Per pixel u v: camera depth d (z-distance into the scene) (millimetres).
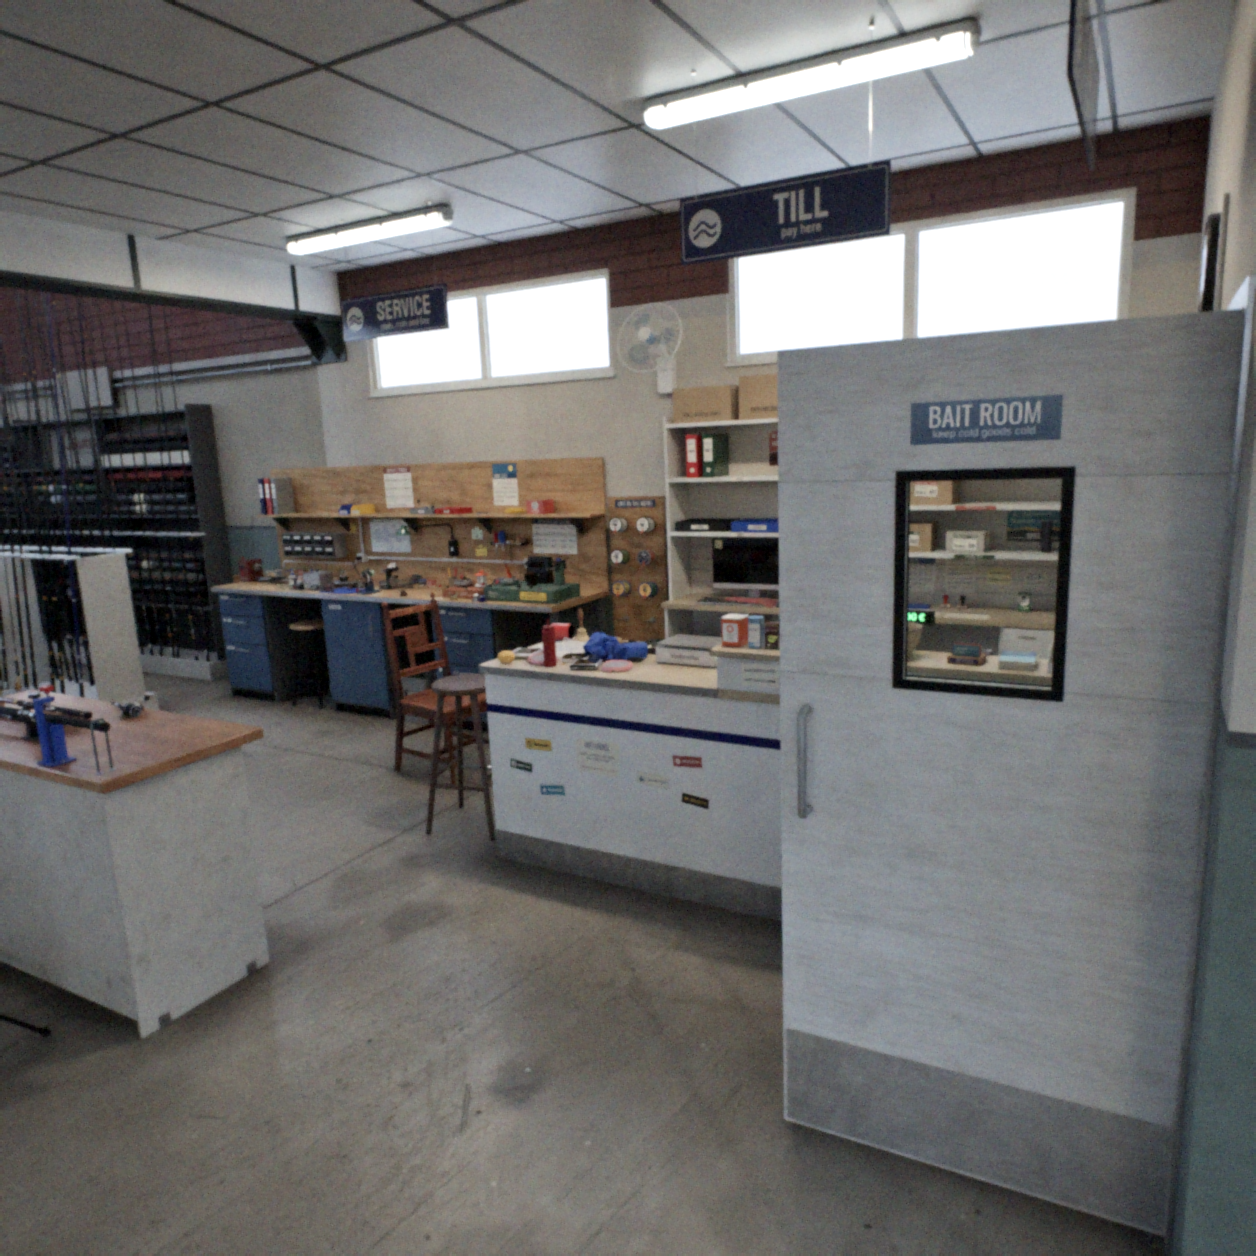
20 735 3327
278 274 6372
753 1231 2171
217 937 3223
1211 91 3846
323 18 2882
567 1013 3040
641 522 5832
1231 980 1663
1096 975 2048
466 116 3772
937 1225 2166
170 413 7832
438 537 6802
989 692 2034
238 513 7872
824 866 2301
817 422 2097
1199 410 1758
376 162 4311
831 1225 2178
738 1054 2801
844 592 2144
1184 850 1917
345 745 5982
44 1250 2201
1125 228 4397
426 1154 2453
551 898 3824
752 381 5132
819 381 2077
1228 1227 1747
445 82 3418
